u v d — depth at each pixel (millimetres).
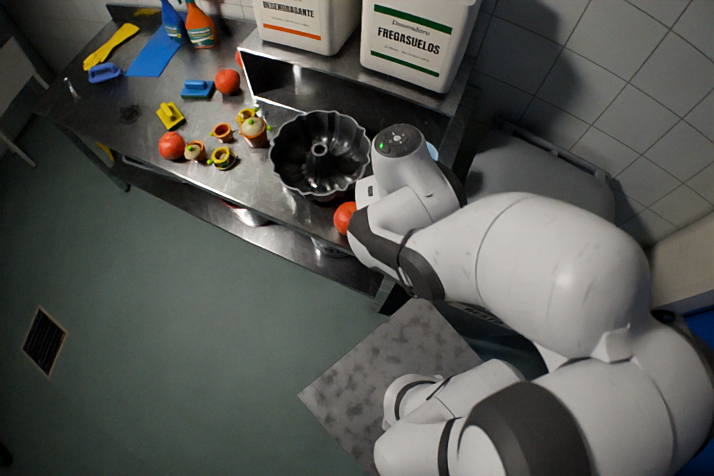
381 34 705
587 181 899
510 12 710
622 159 916
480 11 748
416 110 1043
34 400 1434
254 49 860
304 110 1035
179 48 1156
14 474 1245
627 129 814
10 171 1951
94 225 1810
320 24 741
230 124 1024
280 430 1488
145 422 1461
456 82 828
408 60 743
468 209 313
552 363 224
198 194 1634
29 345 1545
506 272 229
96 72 1085
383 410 778
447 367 813
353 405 781
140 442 1423
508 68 866
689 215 916
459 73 840
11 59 1385
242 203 935
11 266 1701
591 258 177
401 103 1051
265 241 1559
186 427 1469
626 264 170
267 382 1563
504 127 987
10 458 1259
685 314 946
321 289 1719
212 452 1434
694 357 158
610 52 654
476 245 272
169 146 915
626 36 592
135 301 1669
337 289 1720
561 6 625
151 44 1170
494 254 246
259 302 1690
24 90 1955
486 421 166
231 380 1559
